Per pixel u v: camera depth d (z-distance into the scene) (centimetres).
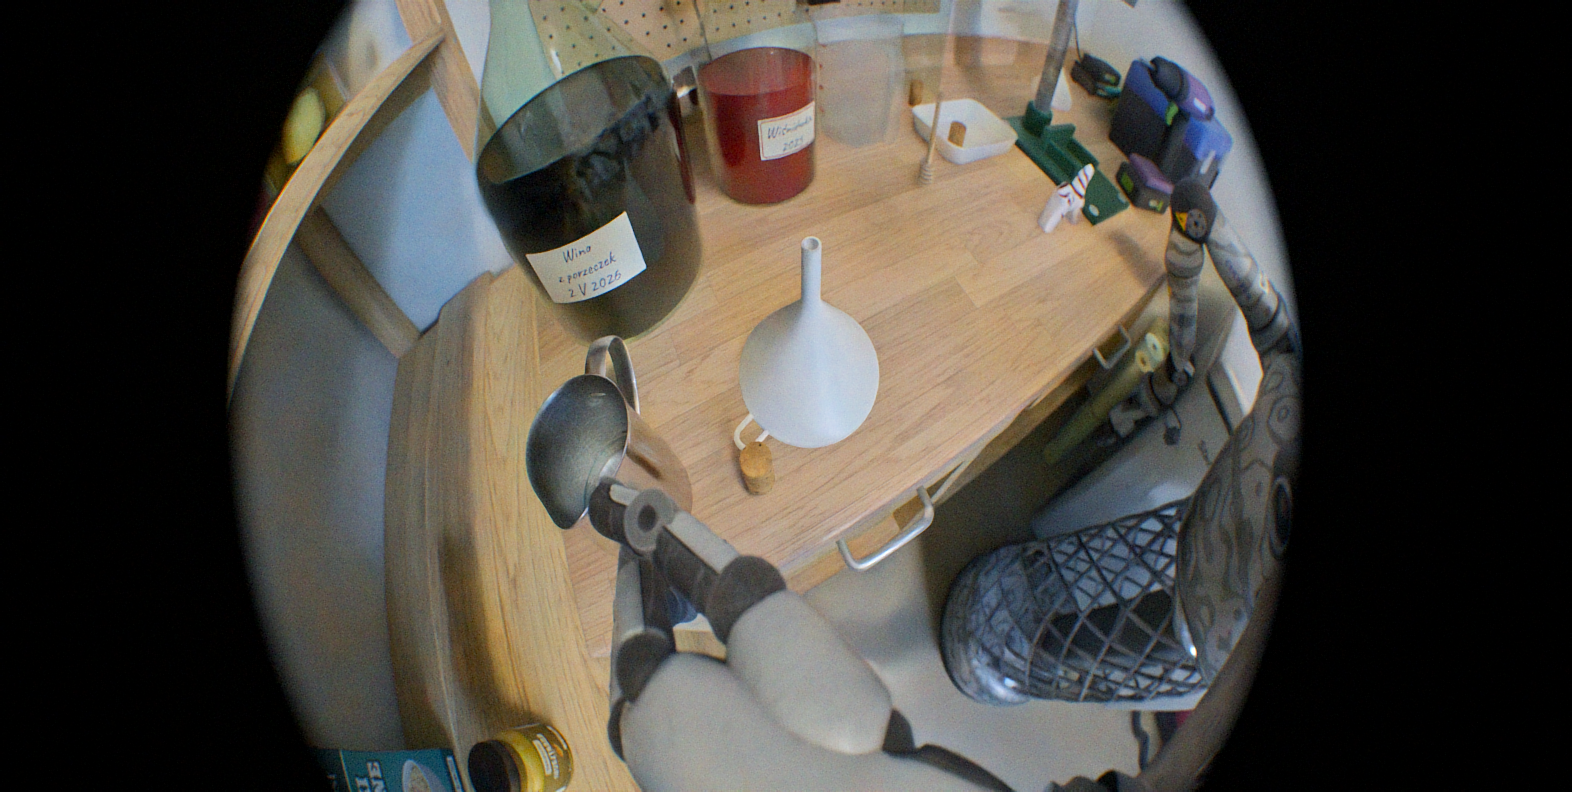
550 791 21.2
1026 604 62.2
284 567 16.3
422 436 40.7
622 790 24.5
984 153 43.3
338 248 30.8
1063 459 113.3
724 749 5.3
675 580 8.3
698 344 35.4
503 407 41.0
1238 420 30.4
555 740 24.8
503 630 30.5
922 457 29.3
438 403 42.6
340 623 22.7
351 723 17.9
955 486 98.6
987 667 76.1
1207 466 39.0
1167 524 35.2
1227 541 18.6
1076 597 85.7
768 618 6.9
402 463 39.3
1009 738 81.3
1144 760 60.8
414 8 18.8
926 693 91.6
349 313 36.7
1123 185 41.8
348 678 20.5
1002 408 30.2
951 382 31.7
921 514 88.3
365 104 12.0
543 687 28.3
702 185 45.3
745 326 35.7
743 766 5.1
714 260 39.5
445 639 29.9
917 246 38.3
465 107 31.6
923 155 45.3
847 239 39.3
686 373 34.2
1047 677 72.8
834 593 106.4
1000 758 79.3
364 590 28.8
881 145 46.6
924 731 87.1
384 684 25.9
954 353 32.8
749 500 29.3
